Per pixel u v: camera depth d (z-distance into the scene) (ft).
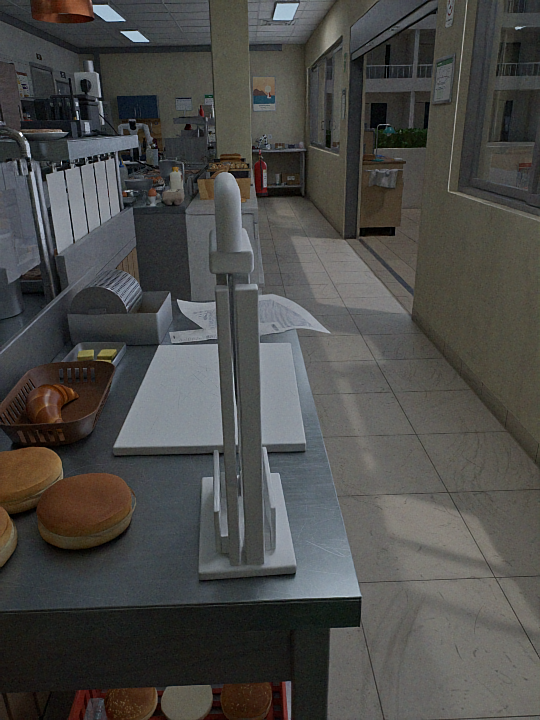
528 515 6.780
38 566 1.966
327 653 2.018
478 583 5.796
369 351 11.757
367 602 5.593
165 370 3.409
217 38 19.805
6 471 2.256
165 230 11.031
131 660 2.197
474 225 9.669
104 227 6.282
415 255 20.184
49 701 4.687
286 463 2.536
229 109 20.678
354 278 17.338
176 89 36.228
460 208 10.286
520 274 8.072
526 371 7.979
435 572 5.949
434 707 4.577
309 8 24.796
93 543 2.023
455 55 10.278
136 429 2.747
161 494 2.339
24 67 26.646
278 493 2.264
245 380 1.639
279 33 31.366
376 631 5.272
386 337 12.507
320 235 24.177
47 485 2.279
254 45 35.281
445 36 10.794
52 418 2.799
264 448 2.243
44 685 2.234
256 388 1.652
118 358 3.628
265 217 29.218
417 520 6.733
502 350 8.726
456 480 7.469
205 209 10.910
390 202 23.155
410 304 14.748
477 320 9.660
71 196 5.422
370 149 26.386
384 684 4.772
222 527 2.079
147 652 2.184
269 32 30.962
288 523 2.099
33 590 1.864
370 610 5.501
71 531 1.986
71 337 3.932
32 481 2.236
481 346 9.523
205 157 25.085
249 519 1.826
